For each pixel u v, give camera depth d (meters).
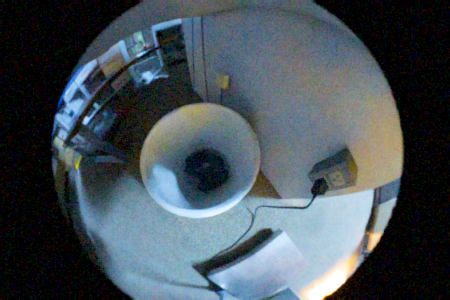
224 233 0.374
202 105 0.314
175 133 0.354
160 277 0.186
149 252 0.268
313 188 0.151
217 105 0.313
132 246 0.252
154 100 0.707
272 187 0.473
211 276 0.212
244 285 0.184
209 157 0.473
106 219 0.270
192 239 0.349
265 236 0.368
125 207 0.356
